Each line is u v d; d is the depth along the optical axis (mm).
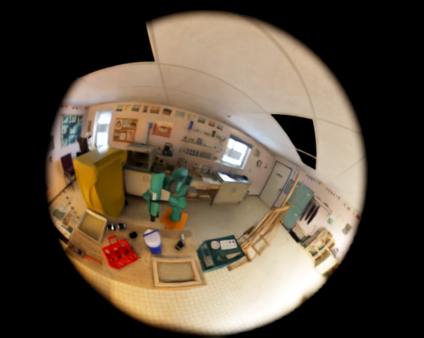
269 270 825
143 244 561
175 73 479
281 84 247
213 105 1254
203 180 2302
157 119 1827
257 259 1183
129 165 1612
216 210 2578
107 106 976
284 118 640
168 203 2208
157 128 1914
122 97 895
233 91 657
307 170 1919
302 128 528
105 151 771
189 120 2091
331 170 469
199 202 2690
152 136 1971
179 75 519
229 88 625
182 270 474
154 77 506
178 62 314
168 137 2105
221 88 670
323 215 953
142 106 1517
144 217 1517
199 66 370
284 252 1220
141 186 1787
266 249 1438
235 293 471
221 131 2459
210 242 891
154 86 734
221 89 691
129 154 1628
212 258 678
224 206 2866
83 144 552
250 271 908
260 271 862
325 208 958
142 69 304
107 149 846
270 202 3581
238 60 224
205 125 2265
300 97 220
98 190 580
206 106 1394
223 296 434
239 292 479
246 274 852
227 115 1552
